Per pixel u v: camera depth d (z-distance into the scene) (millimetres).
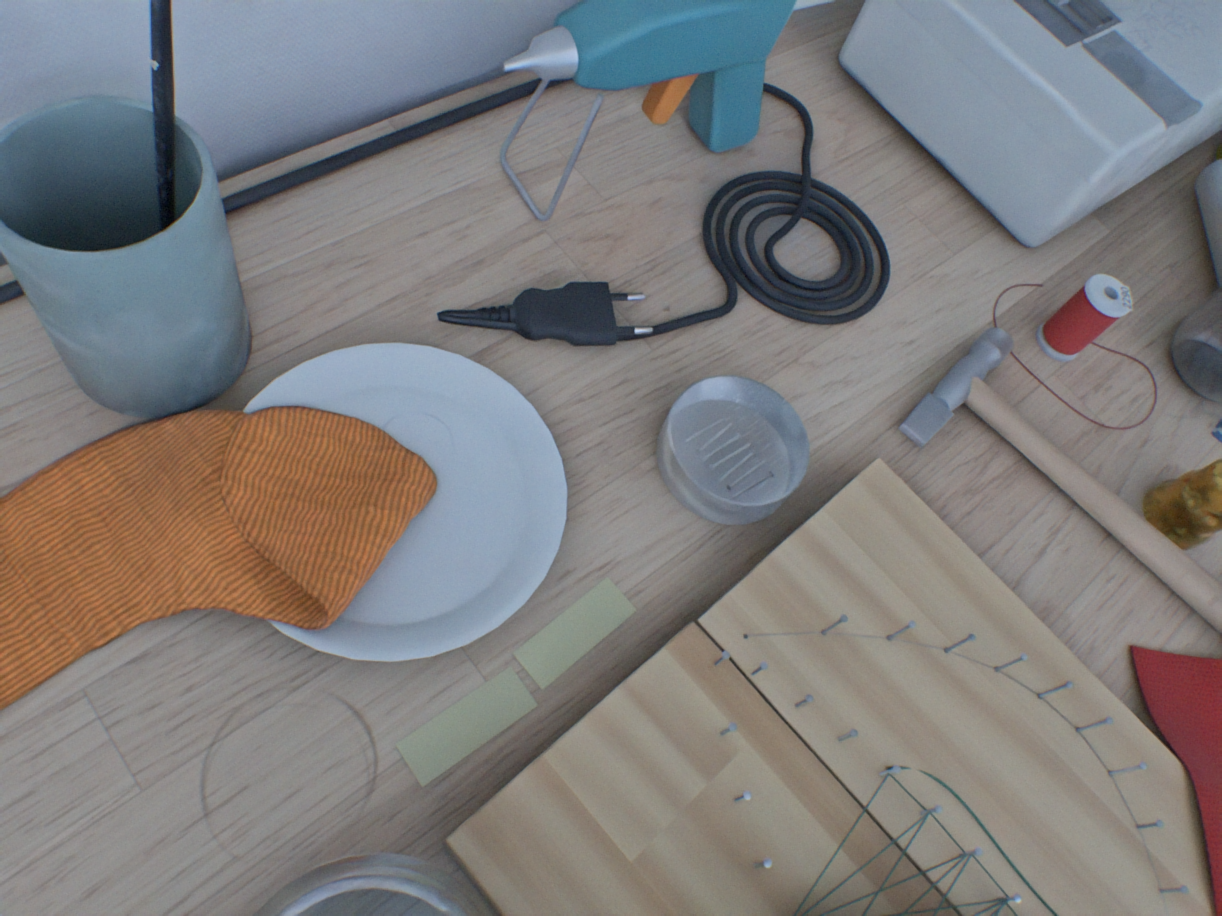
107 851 285
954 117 499
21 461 337
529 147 469
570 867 296
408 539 351
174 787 297
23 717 297
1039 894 325
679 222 467
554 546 354
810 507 403
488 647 343
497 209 445
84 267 273
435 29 451
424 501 351
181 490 333
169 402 348
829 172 510
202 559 320
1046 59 462
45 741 295
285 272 401
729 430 409
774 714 336
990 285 495
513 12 478
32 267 276
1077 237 531
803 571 366
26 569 316
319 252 410
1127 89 466
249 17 376
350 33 418
